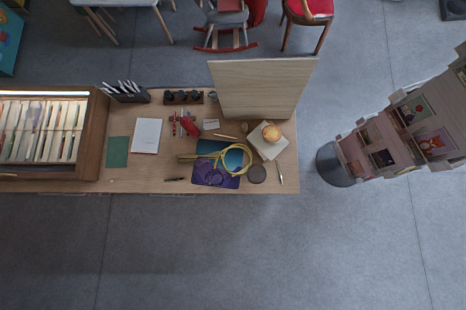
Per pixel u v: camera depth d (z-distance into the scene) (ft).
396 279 5.578
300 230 5.954
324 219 5.983
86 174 3.198
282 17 7.051
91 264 6.059
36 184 3.483
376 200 6.018
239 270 5.816
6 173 3.022
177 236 6.096
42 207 6.491
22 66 7.610
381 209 5.960
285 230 5.976
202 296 5.726
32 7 8.136
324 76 6.931
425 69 6.789
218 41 7.437
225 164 3.380
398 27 7.160
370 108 6.612
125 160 3.478
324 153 6.318
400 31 7.124
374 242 5.788
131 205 6.358
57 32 7.854
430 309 5.413
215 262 5.892
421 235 5.770
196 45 7.450
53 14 8.029
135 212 6.307
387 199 6.009
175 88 3.729
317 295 5.587
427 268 5.601
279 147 3.201
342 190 6.126
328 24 5.846
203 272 5.853
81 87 3.383
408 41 7.030
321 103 6.734
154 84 7.204
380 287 5.557
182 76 7.212
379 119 3.454
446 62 6.798
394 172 3.640
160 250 6.038
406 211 5.916
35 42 7.802
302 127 6.597
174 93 3.687
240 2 6.007
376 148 3.769
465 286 5.484
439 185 6.021
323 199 6.101
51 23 7.948
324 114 6.650
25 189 3.475
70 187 3.443
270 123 3.304
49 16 8.018
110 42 7.662
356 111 6.616
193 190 3.326
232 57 7.268
